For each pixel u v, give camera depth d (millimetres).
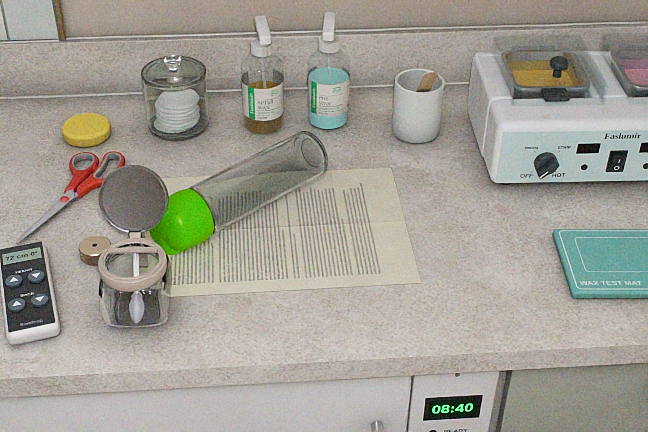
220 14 1419
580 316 1097
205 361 1035
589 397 1137
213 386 1062
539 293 1127
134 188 1069
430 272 1154
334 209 1248
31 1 1373
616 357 1073
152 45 1423
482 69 1334
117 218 1073
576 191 1287
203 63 1449
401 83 1370
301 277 1142
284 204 1255
